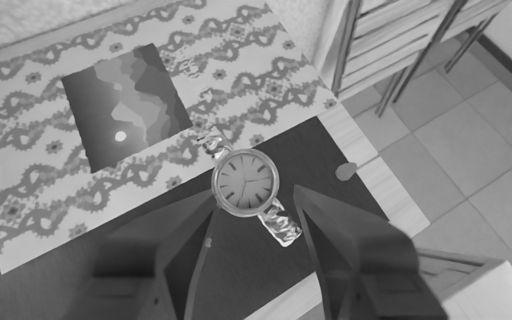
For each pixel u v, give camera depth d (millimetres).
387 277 67
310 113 291
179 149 273
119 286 64
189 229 92
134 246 68
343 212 93
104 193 255
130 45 318
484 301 264
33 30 325
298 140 280
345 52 644
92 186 257
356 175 268
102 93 294
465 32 1399
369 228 78
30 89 293
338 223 83
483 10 878
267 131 282
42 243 238
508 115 1209
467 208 1055
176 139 276
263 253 240
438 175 1100
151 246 68
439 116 1200
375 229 77
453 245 1004
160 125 282
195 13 338
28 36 328
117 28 326
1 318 219
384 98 1065
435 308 60
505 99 1239
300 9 556
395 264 68
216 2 346
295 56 318
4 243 238
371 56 702
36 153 268
